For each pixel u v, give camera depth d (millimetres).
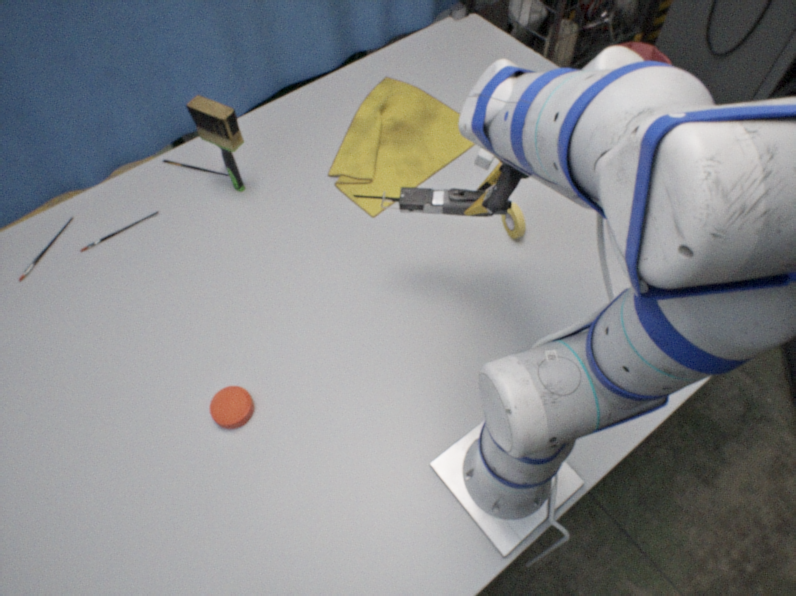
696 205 267
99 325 1182
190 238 1306
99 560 930
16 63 1123
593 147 381
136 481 1000
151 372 1118
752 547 1646
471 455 967
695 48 2526
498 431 663
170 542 943
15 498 990
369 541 935
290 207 1351
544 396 607
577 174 420
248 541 940
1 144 1226
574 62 2661
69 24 1141
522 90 546
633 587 1597
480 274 1228
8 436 1053
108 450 1033
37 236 1322
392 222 1317
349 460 1011
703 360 417
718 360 414
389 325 1163
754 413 1869
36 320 1193
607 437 1022
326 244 1286
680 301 398
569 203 1335
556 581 1611
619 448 1010
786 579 1598
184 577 913
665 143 282
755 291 365
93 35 1181
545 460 688
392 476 993
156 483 997
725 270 287
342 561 920
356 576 907
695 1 2416
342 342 1144
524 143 513
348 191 1370
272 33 1464
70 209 1367
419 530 943
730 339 385
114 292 1228
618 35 2771
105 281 1245
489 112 597
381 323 1166
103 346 1154
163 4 1229
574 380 615
